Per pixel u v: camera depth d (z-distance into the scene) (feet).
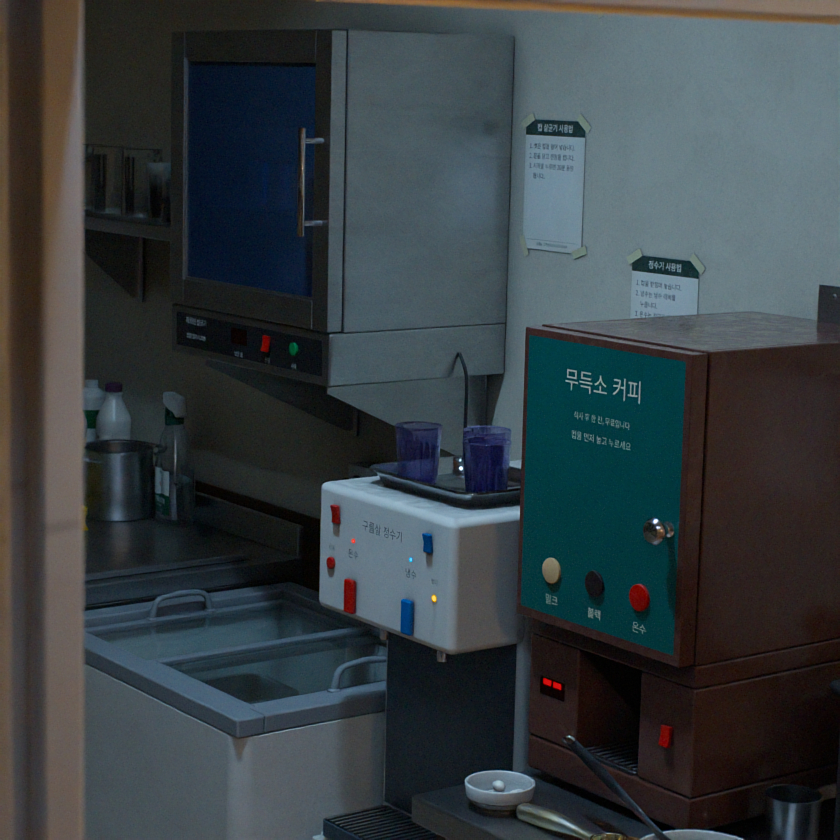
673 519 8.463
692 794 8.648
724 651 8.641
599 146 10.941
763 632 8.763
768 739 8.873
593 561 8.878
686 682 8.610
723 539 8.546
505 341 11.686
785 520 8.747
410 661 10.408
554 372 8.991
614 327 9.113
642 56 10.631
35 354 2.130
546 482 9.089
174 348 12.279
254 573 13.097
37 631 2.174
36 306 2.120
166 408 14.173
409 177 11.130
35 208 2.106
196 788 10.704
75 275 2.132
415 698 10.397
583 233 11.093
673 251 10.555
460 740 10.123
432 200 11.240
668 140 10.524
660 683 8.737
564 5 2.449
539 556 9.164
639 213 10.734
